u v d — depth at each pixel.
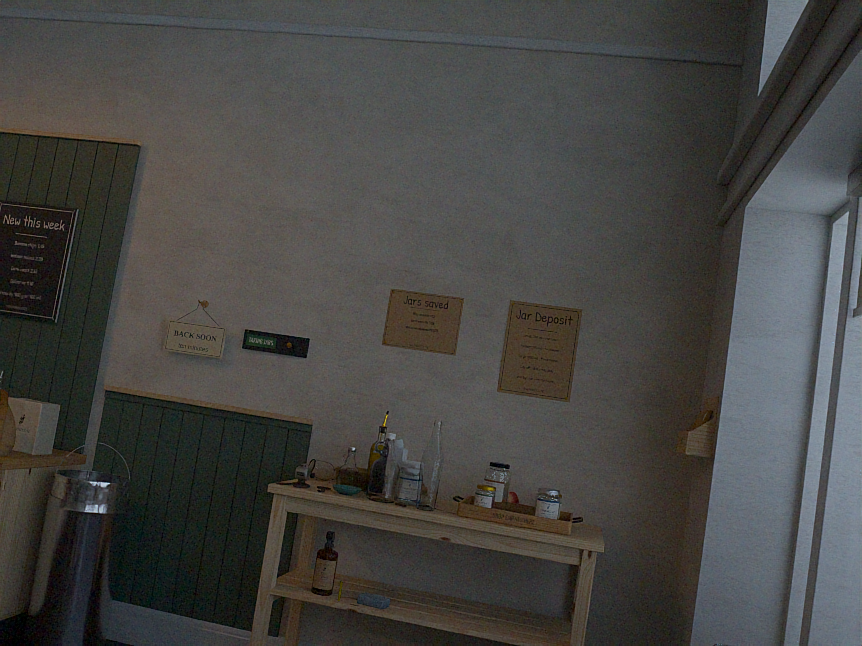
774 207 2.629
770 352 2.611
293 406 3.360
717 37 3.224
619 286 3.183
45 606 3.043
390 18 3.477
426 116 3.399
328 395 3.339
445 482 3.216
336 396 3.332
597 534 2.856
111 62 3.695
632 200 3.211
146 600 3.366
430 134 3.387
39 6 3.800
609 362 3.157
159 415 3.448
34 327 3.571
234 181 3.519
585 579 2.648
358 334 3.345
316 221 3.432
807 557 2.493
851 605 2.105
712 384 2.873
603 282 3.195
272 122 3.519
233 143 3.540
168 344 3.446
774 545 2.544
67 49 3.745
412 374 3.287
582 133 3.276
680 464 3.069
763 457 2.579
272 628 3.261
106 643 3.317
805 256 2.624
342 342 3.353
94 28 3.732
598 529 3.003
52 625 3.032
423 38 3.417
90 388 3.490
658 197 3.195
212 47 3.612
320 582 2.846
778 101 2.328
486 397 3.225
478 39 3.374
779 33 2.718
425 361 3.284
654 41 3.266
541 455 3.163
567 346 3.189
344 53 3.496
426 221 3.348
